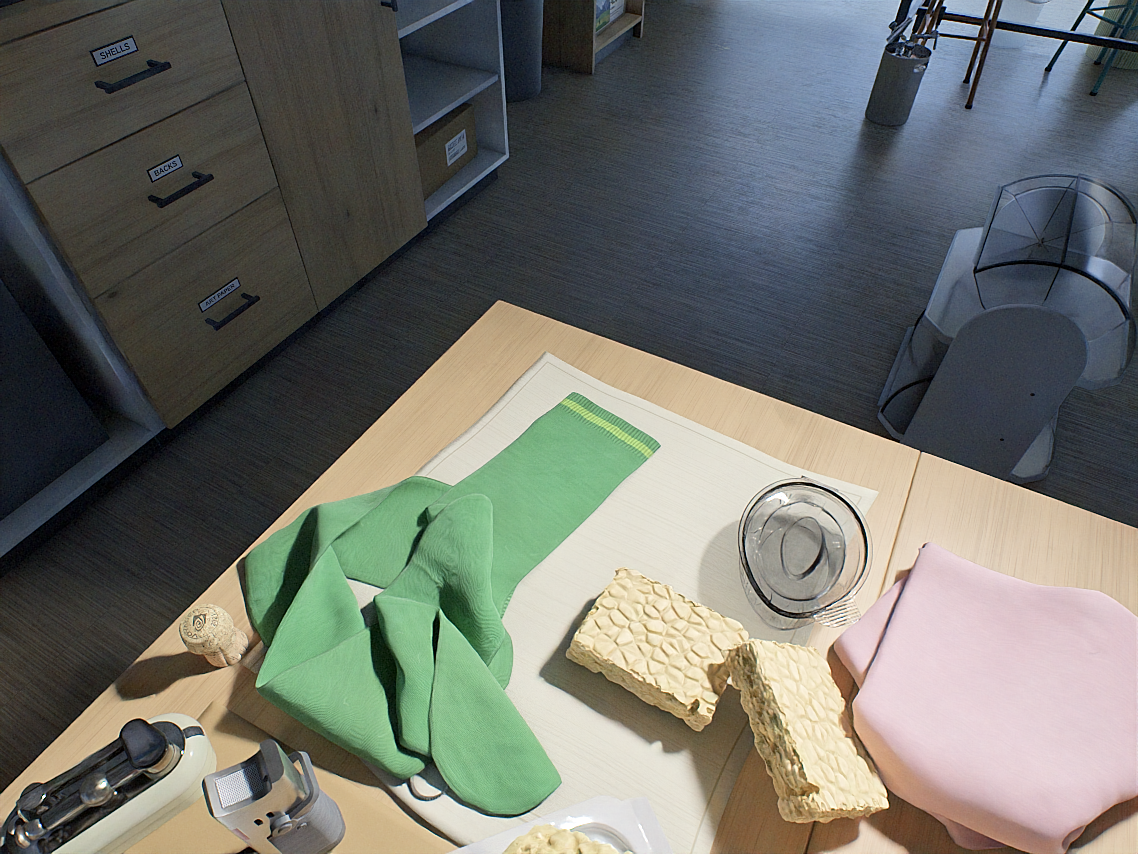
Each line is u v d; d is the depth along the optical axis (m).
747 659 0.352
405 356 1.904
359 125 1.766
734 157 2.660
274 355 1.890
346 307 2.043
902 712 0.343
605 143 2.729
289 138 1.594
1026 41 3.471
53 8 1.113
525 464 0.485
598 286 2.118
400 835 0.337
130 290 1.390
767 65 3.250
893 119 2.809
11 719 1.256
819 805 0.304
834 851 0.334
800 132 2.802
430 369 0.554
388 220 1.993
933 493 0.476
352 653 0.383
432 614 0.398
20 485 1.418
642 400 0.530
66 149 1.198
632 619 0.386
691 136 2.773
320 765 0.358
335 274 1.883
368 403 1.785
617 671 0.369
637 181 2.536
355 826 0.339
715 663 0.369
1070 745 0.333
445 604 0.408
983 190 2.510
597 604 0.392
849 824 0.341
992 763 0.326
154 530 1.525
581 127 2.818
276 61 1.493
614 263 2.197
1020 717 0.342
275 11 1.449
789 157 2.663
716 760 0.358
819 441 0.507
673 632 0.380
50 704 1.274
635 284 2.126
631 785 0.352
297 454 1.671
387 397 1.799
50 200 1.205
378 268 2.139
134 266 1.380
